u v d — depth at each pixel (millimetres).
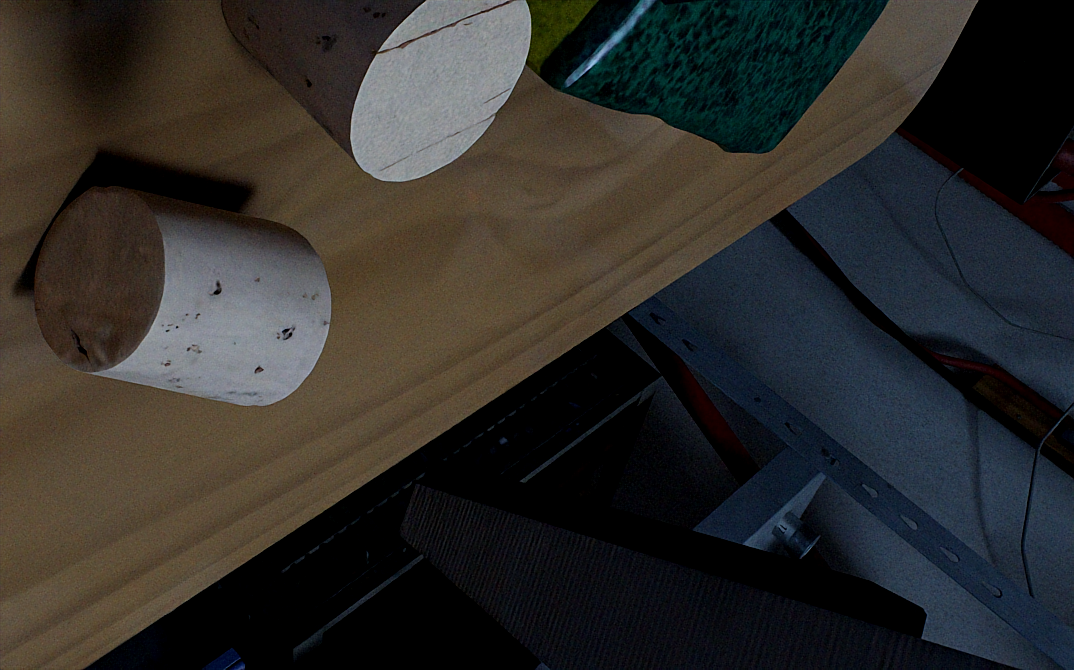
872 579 1303
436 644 989
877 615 52
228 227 109
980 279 1735
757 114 153
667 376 1112
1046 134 1198
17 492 129
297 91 101
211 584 181
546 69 114
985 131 1246
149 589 165
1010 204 1746
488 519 67
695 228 239
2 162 99
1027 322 1683
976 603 1307
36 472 129
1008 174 1249
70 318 104
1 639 145
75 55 98
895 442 1462
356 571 810
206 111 113
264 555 768
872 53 251
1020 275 1761
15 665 152
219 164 120
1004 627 1290
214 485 160
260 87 117
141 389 134
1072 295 1750
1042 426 1502
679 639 54
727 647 52
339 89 95
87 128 104
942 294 1692
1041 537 1395
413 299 169
